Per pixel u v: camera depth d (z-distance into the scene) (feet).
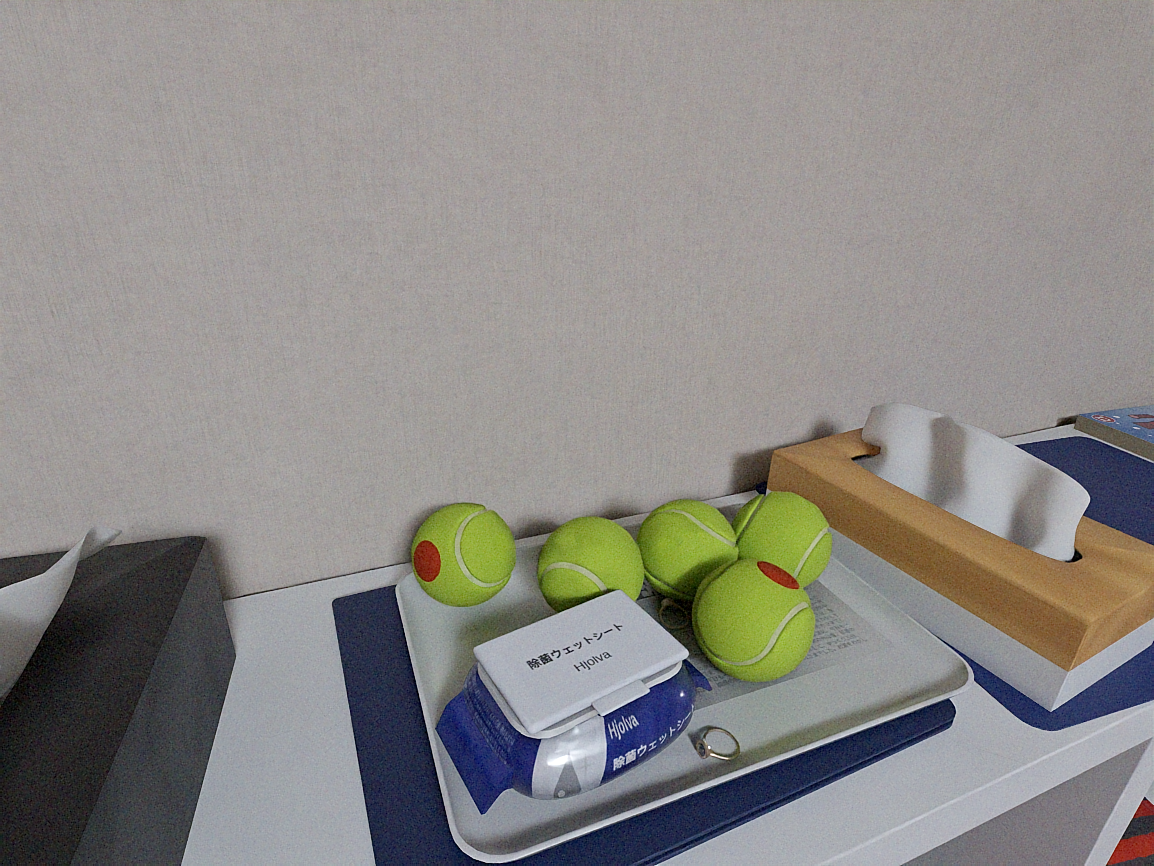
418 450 1.551
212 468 1.384
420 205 1.340
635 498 1.870
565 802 0.990
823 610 1.410
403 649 1.292
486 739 0.991
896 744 1.113
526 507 1.735
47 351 1.190
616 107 1.416
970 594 1.308
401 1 1.191
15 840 0.661
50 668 0.873
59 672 0.867
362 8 1.173
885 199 1.798
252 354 1.327
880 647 1.309
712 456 1.922
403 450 1.536
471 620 1.359
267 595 1.478
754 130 1.564
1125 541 1.357
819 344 1.913
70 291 1.169
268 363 1.345
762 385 1.889
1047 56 1.823
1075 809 1.486
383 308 1.391
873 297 1.923
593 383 1.666
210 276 1.244
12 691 0.836
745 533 1.397
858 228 1.801
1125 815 1.451
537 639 1.079
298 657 1.305
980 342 2.189
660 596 1.442
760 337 1.817
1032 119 1.892
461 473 1.620
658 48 1.402
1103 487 2.030
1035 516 1.395
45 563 1.083
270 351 1.338
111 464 1.305
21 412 1.212
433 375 1.493
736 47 1.468
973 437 1.503
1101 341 2.456
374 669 1.242
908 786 1.069
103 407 1.260
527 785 0.939
